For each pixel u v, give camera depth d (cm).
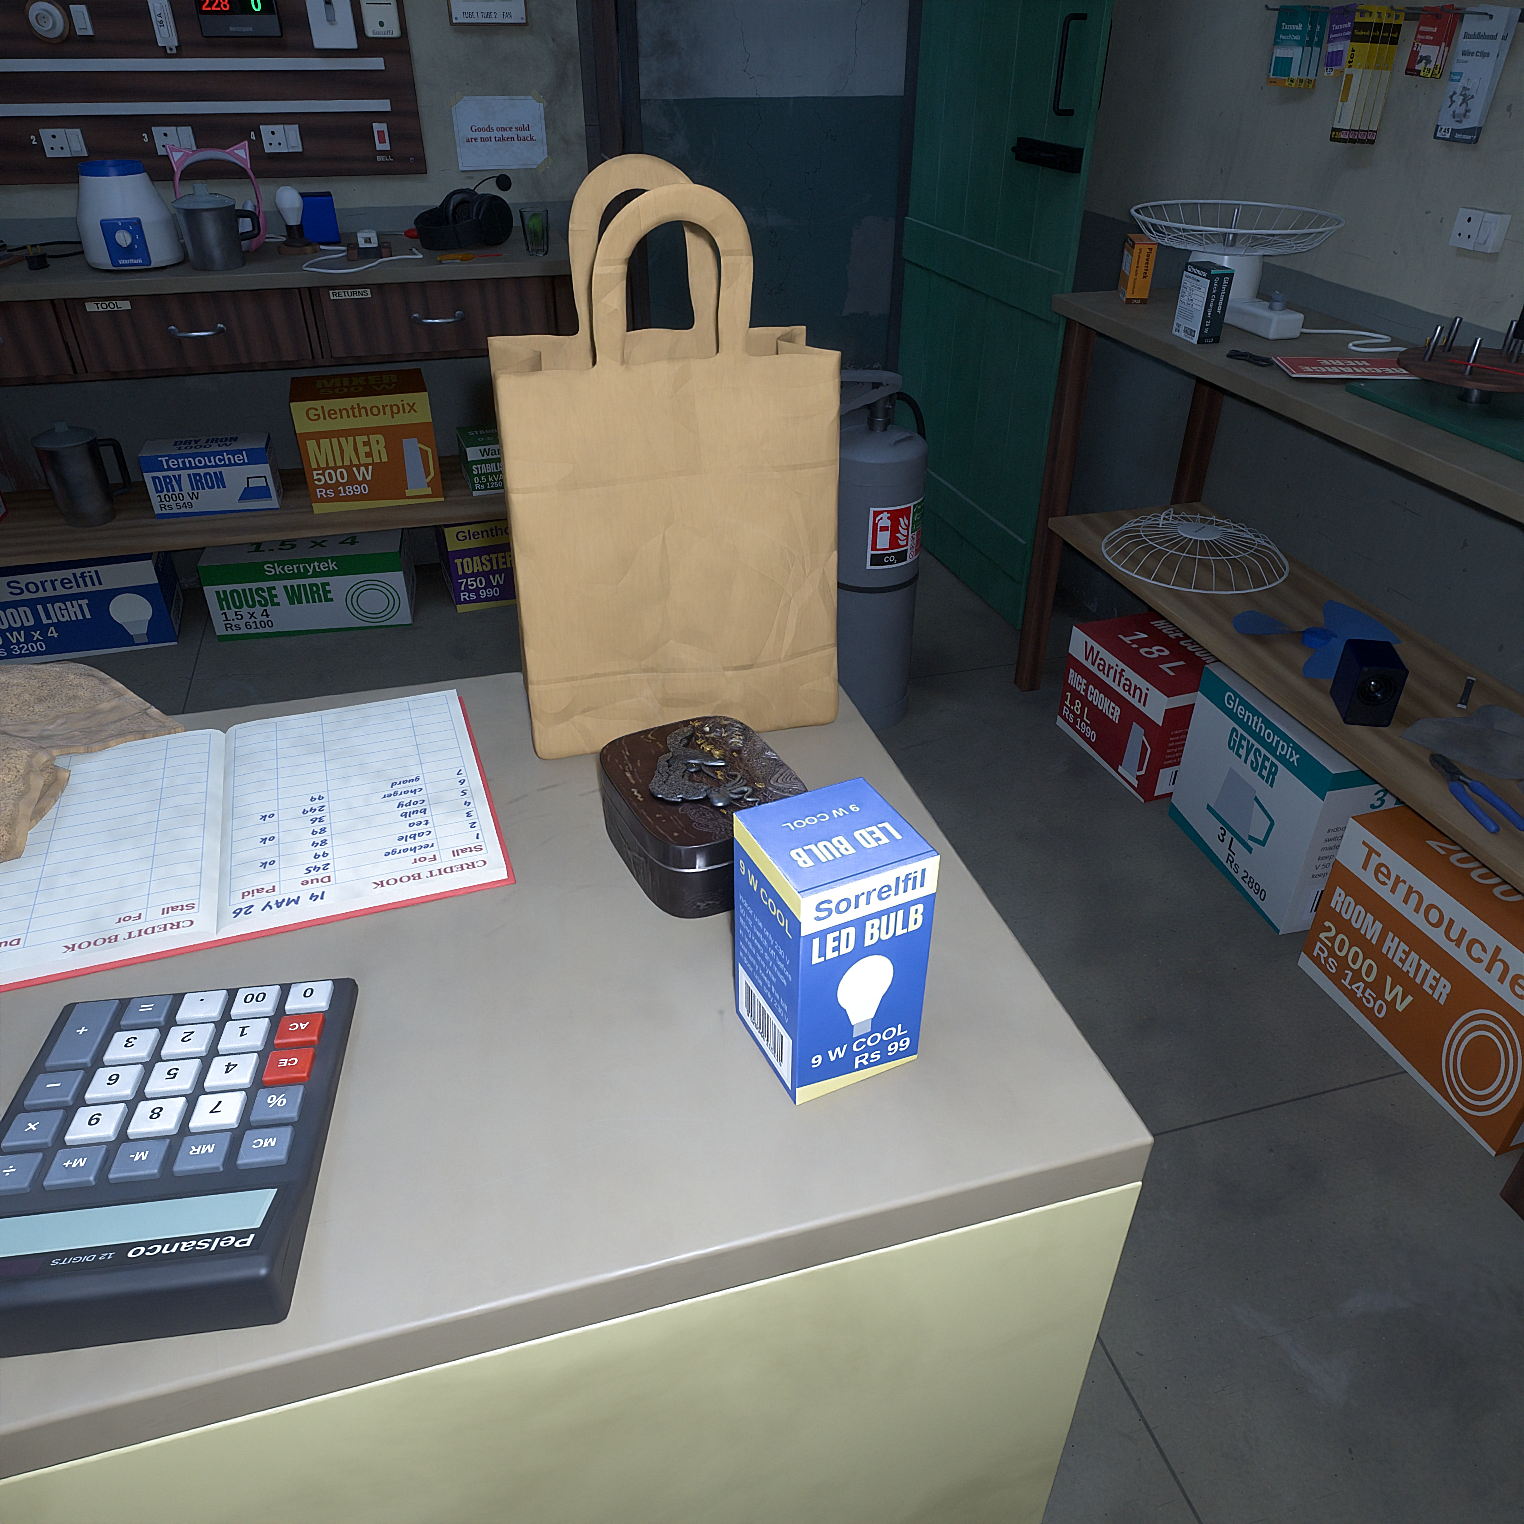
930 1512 64.1
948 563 317.6
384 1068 52.7
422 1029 54.7
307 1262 44.6
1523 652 178.6
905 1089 51.9
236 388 284.3
